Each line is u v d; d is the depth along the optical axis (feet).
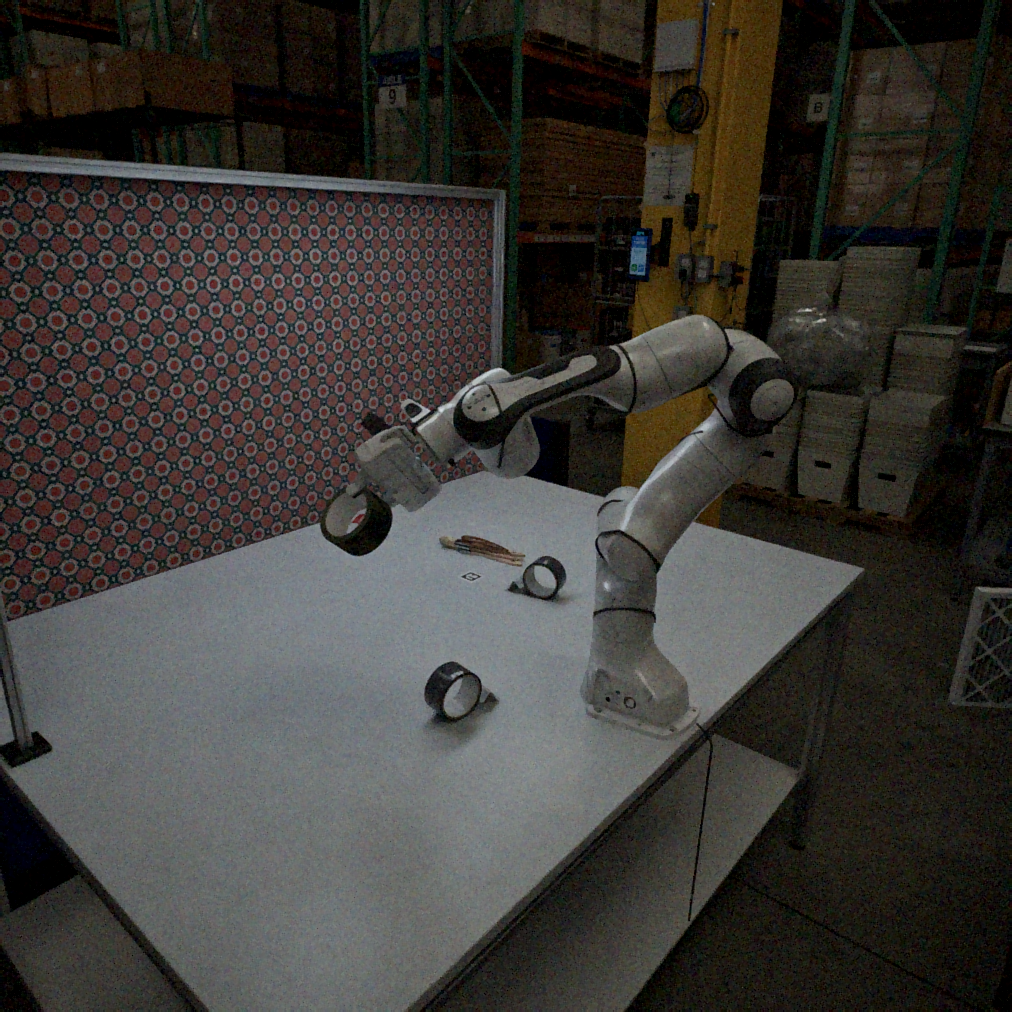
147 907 3.280
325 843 3.640
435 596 6.076
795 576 6.584
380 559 6.718
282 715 4.572
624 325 22.240
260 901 3.323
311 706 4.664
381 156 31.859
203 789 3.965
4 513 5.370
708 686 4.967
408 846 3.635
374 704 4.698
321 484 7.415
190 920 3.225
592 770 4.173
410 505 4.382
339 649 5.291
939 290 20.576
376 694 4.798
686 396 11.456
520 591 6.193
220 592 6.056
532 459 4.016
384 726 4.495
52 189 5.138
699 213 10.667
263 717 4.550
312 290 6.840
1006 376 12.459
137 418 5.922
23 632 5.408
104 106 11.403
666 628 5.675
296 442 7.084
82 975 5.393
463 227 8.049
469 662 5.173
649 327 11.561
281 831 3.705
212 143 38.637
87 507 5.791
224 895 3.348
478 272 8.371
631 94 36.021
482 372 8.793
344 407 7.411
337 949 3.112
